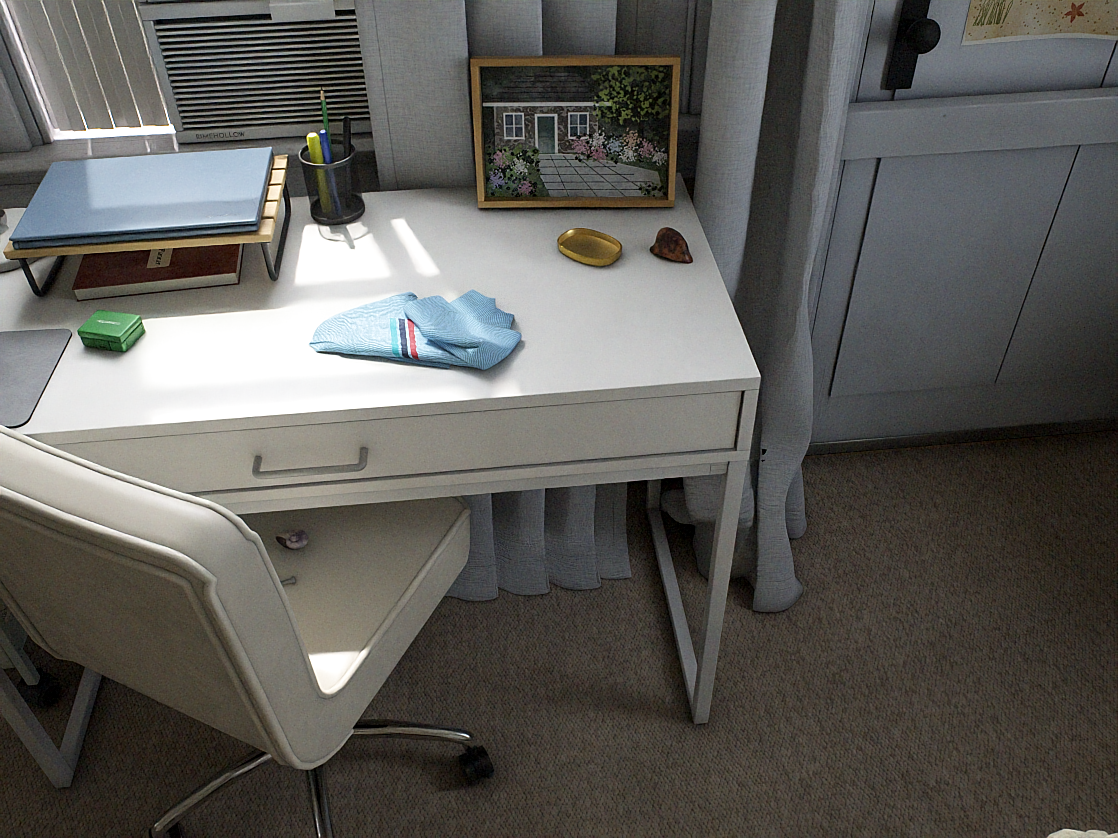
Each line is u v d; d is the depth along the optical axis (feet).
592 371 3.972
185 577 3.000
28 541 3.323
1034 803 5.272
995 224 6.060
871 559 6.534
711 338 4.121
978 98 5.363
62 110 5.170
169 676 3.698
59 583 3.495
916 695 5.770
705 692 5.421
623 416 4.014
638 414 4.015
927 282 6.303
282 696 3.560
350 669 4.034
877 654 5.984
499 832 5.203
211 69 4.874
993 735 5.572
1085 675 5.851
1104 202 6.034
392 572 4.397
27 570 3.569
